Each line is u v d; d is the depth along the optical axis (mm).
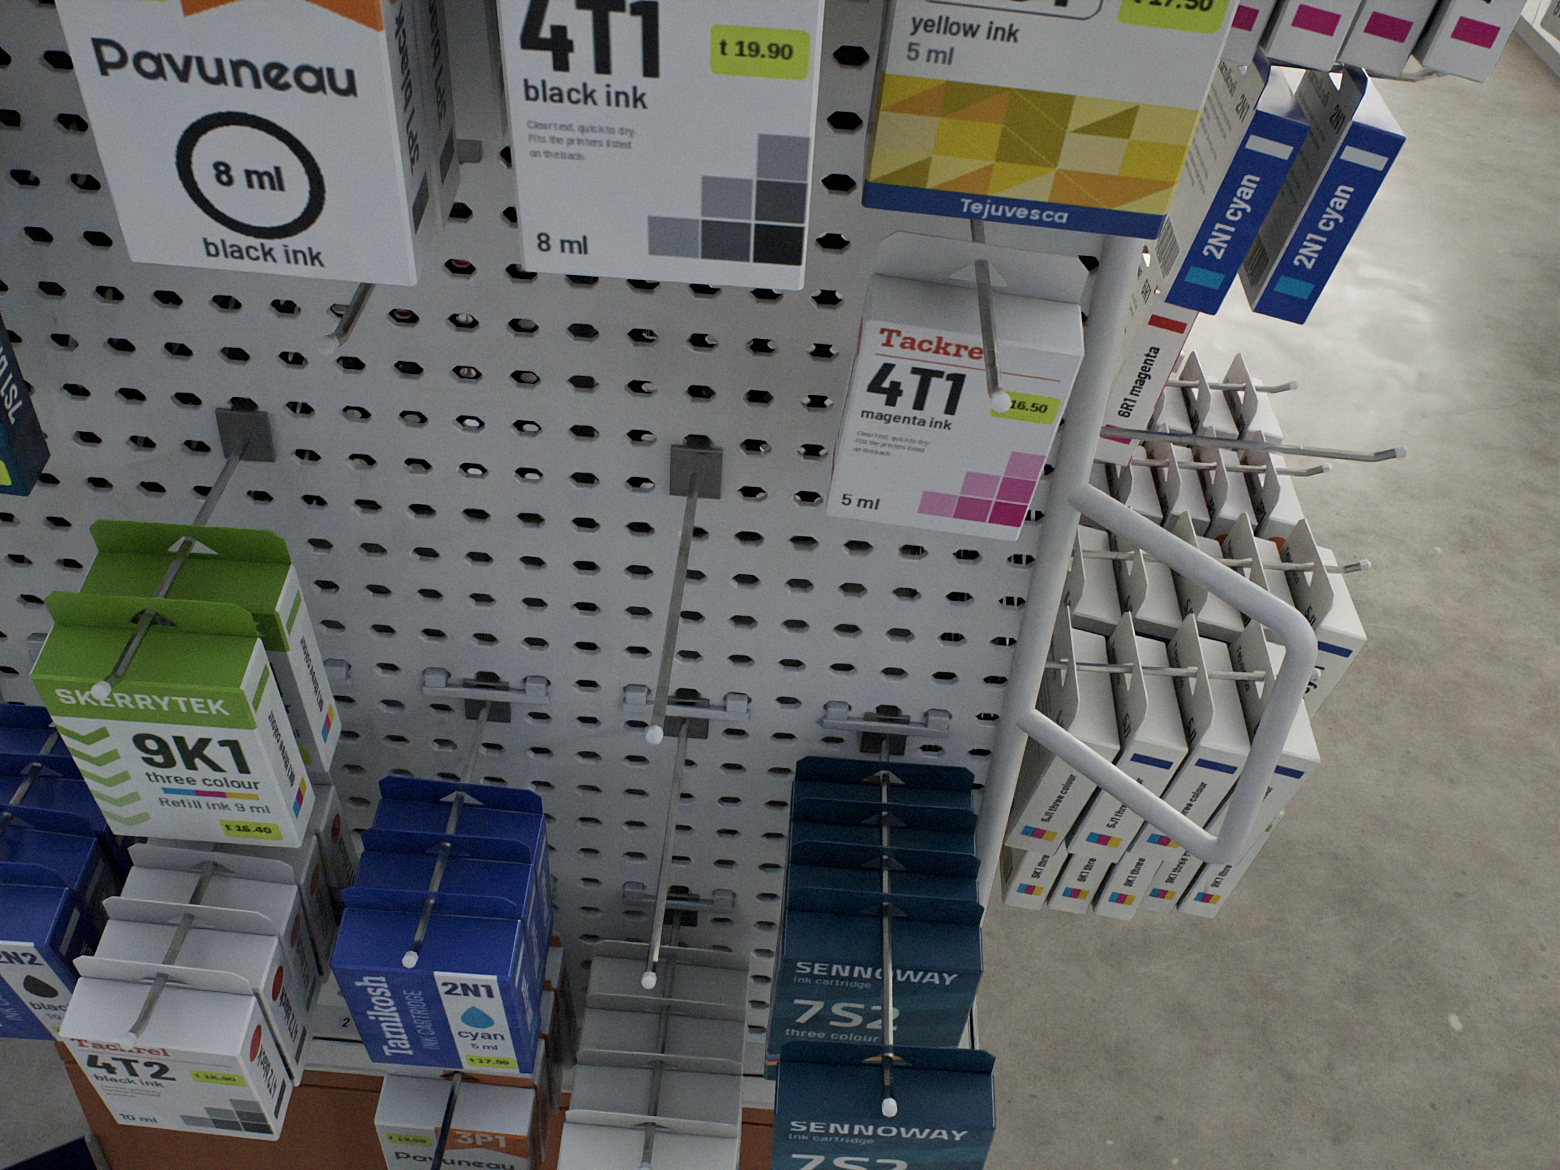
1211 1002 2009
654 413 638
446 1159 763
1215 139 704
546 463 657
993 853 787
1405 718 2464
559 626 714
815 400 1216
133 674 558
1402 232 3893
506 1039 681
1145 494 936
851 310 604
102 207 590
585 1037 782
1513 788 2356
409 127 367
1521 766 2396
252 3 333
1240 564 866
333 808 704
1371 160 677
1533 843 2268
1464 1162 1847
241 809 616
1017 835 820
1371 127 668
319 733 652
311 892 685
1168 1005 2001
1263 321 3467
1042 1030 1958
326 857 704
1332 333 3447
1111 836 812
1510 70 4928
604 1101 755
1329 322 3487
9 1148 1730
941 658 716
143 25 338
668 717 744
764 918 840
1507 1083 1939
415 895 640
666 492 663
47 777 696
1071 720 765
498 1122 740
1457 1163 1845
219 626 569
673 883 825
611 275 392
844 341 613
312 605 713
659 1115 751
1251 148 676
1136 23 378
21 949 631
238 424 647
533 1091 753
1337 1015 2005
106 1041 596
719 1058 752
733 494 662
